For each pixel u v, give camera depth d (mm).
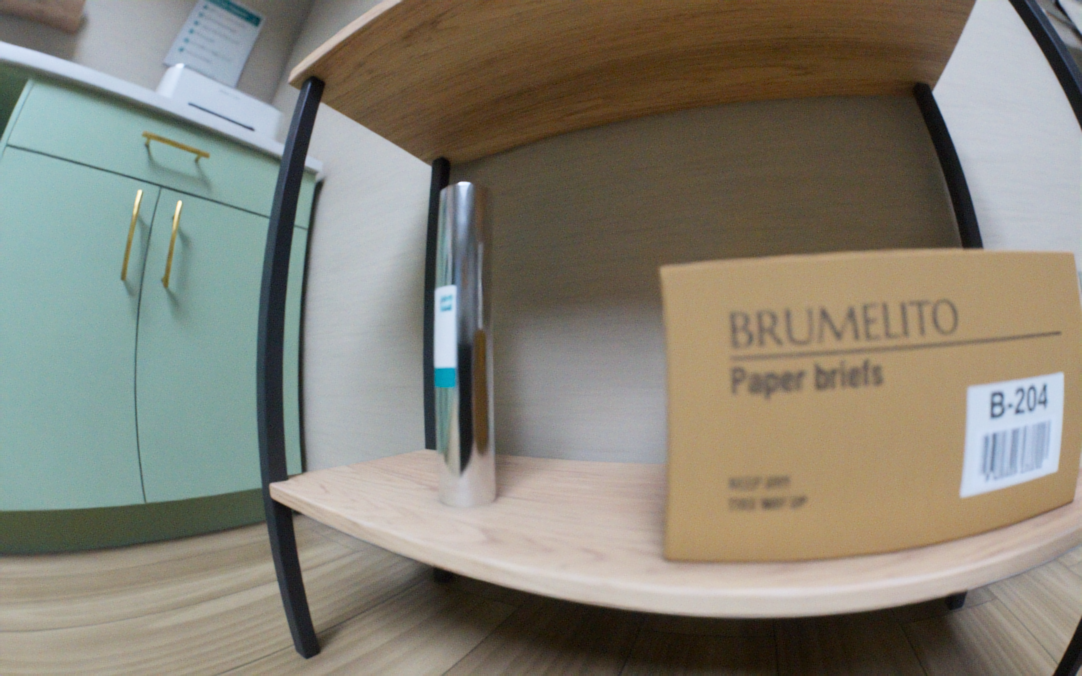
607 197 582
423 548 252
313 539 702
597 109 537
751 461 202
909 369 165
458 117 548
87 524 350
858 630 316
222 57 941
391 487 387
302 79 403
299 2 1206
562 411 585
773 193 477
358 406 775
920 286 165
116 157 409
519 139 620
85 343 383
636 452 534
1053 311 111
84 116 315
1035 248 270
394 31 356
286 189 386
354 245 824
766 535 192
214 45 893
